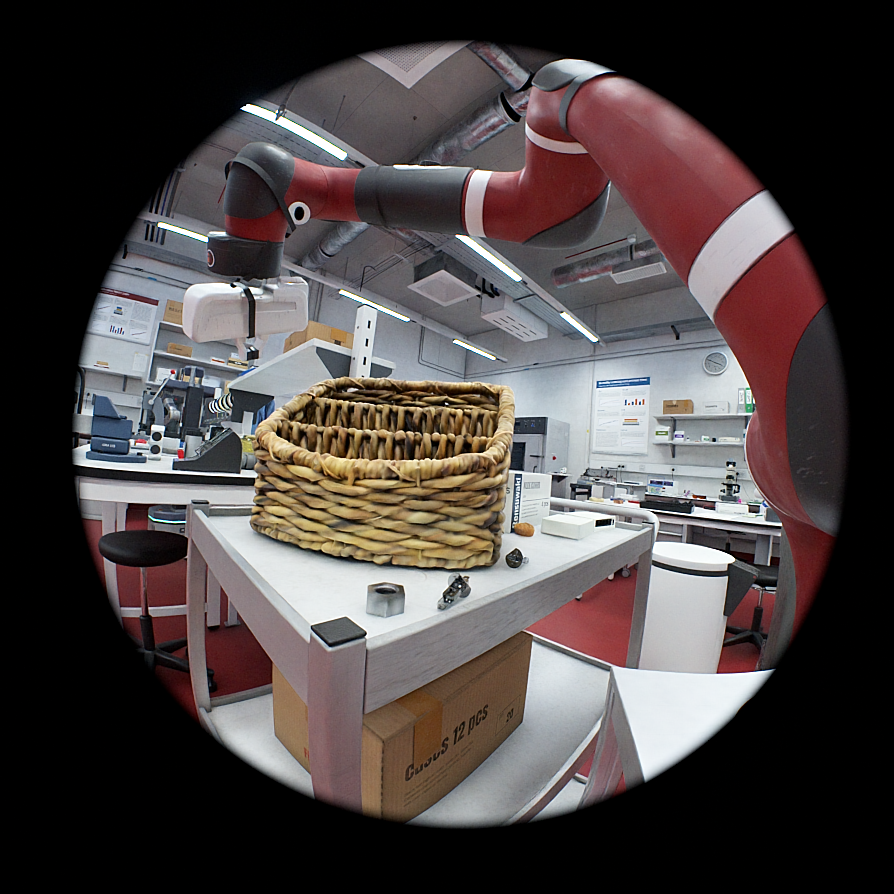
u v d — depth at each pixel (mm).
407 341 6505
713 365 4306
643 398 4960
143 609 1032
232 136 2609
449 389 600
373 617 251
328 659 166
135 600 1575
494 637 276
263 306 507
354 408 540
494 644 276
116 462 598
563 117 258
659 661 1130
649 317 5006
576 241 428
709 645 1071
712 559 1119
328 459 376
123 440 641
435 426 525
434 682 420
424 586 326
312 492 379
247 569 277
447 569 385
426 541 374
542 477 741
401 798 322
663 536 3960
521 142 2740
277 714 445
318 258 4374
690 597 1103
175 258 3561
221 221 3989
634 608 709
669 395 4708
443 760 382
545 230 418
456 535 378
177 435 3419
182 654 1256
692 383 4505
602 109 220
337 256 4855
